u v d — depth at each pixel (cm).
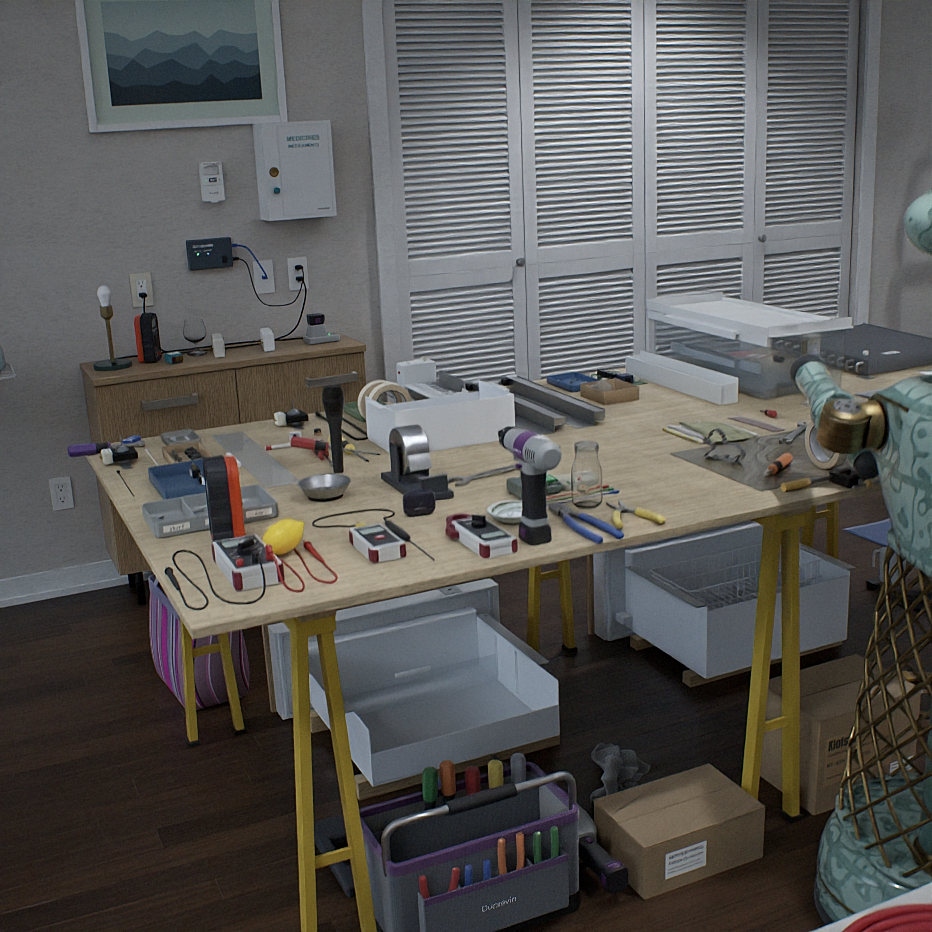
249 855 257.7
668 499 229.6
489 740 283.5
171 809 276.4
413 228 436.1
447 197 438.6
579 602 383.3
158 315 400.5
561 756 292.3
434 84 424.7
